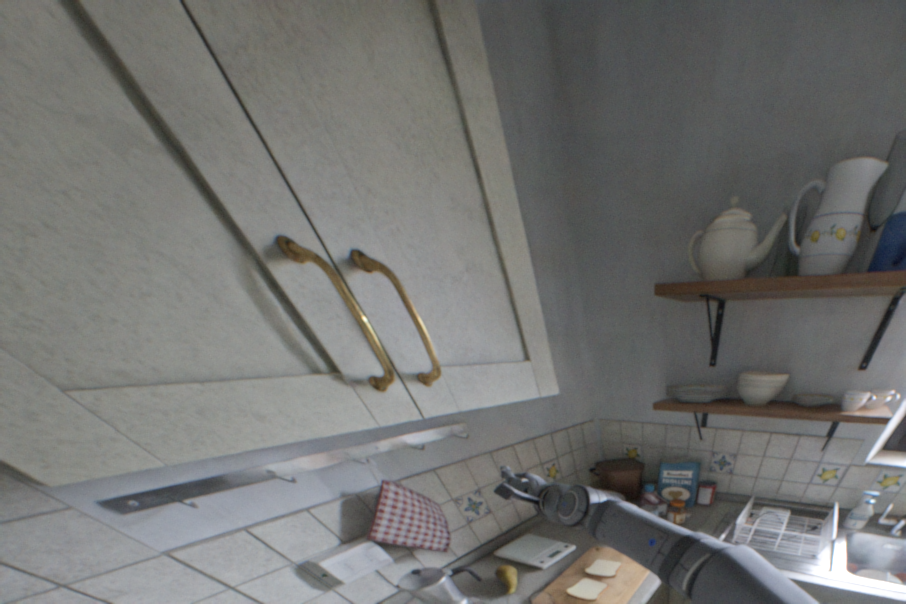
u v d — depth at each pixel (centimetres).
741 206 74.2
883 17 53.3
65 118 20.9
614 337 104.4
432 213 39.0
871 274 63.7
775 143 66.2
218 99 24.6
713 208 75.9
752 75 61.2
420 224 38.4
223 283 28.3
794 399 92.9
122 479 42.8
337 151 31.0
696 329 95.5
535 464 108.3
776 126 64.7
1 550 37.3
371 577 75.1
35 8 19.2
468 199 41.6
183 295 26.8
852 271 76.3
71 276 22.8
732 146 68.3
